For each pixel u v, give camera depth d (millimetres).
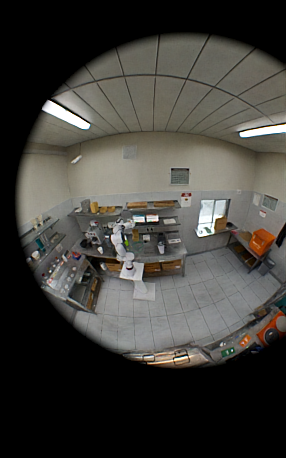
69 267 695
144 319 841
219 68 221
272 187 1867
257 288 1342
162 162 1704
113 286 1316
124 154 1453
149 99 559
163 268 1875
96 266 1481
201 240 2518
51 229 670
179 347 398
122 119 832
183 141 1674
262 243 1636
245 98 435
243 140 1562
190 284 1728
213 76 294
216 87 398
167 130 1483
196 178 1966
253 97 389
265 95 314
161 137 1549
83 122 511
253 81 241
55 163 753
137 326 679
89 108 397
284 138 820
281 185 1614
